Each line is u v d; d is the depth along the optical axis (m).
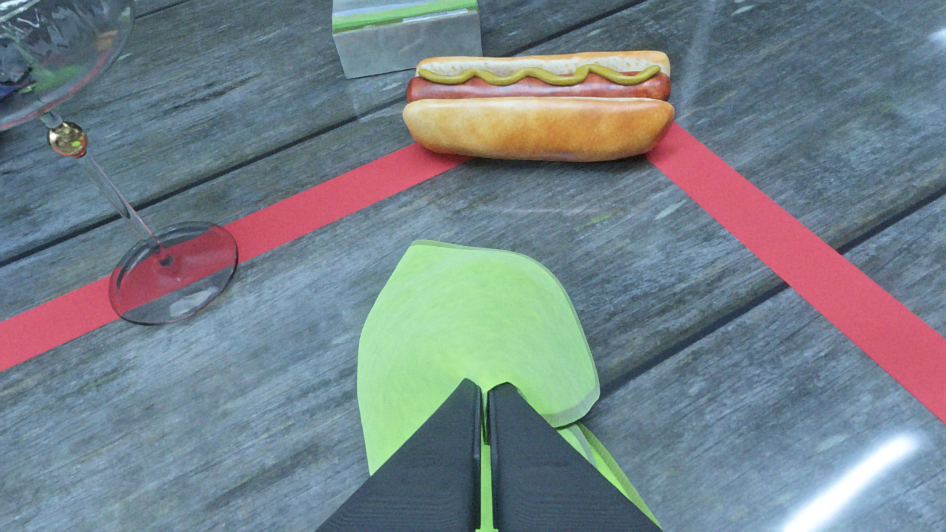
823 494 0.224
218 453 0.258
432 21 0.394
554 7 0.453
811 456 0.233
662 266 0.296
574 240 0.311
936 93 0.353
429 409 0.193
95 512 0.247
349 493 0.242
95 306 0.315
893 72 0.369
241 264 0.324
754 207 0.313
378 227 0.331
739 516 0.222
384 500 0.095
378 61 0.413
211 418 0.269
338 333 0.290
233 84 0.432
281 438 0.259
